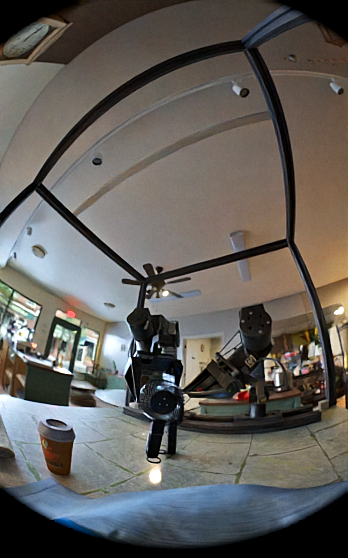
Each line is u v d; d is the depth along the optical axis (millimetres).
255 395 209
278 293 3289
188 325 4281
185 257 2390
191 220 1836
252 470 123
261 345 245
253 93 677
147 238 2100
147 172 1369
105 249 930
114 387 3596
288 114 739
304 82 414
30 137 717
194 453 245
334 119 565
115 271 2776
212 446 280
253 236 1970
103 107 328
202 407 1061
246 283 2940
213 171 1335
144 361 357
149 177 1413
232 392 248
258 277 2759
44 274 3060
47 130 727
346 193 1153
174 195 1577
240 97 733
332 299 2703
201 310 4111
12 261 2688
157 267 2596
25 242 2152
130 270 1101
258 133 967
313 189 1274
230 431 359
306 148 942
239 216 1738
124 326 5267
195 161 1267
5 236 1699
